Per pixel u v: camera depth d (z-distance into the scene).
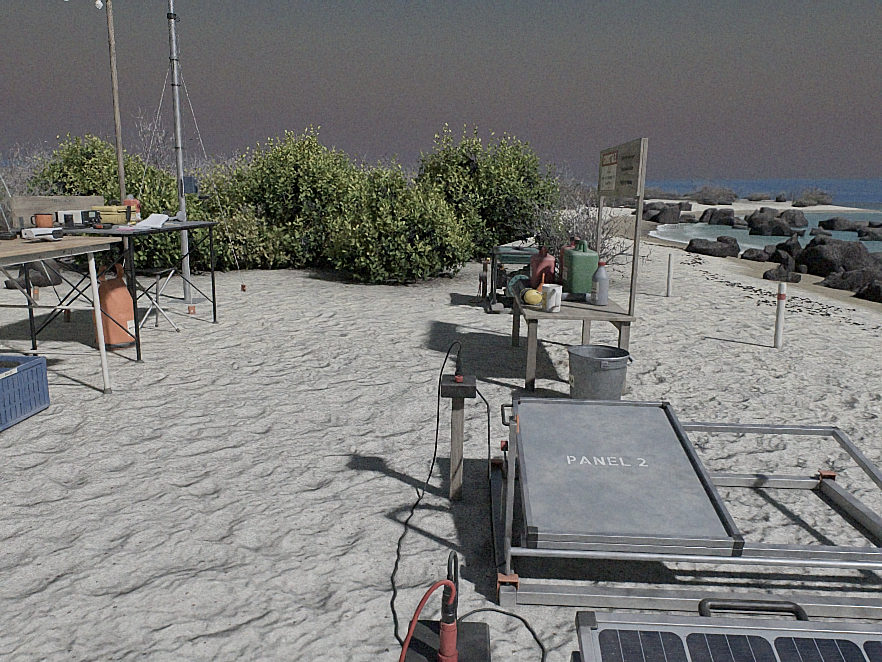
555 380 3.634
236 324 4.955
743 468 2.498
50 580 1.700
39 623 1.532
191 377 3.546
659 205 41.650
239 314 5.352
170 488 2.233
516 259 5.630
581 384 3.041
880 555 1.655
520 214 9.903
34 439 2.638
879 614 1.603
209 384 3.426
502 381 3.593
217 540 1.910
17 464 2.399
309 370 3.732
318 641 1.491
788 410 3.199
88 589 1.665
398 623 1.559
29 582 1.689
